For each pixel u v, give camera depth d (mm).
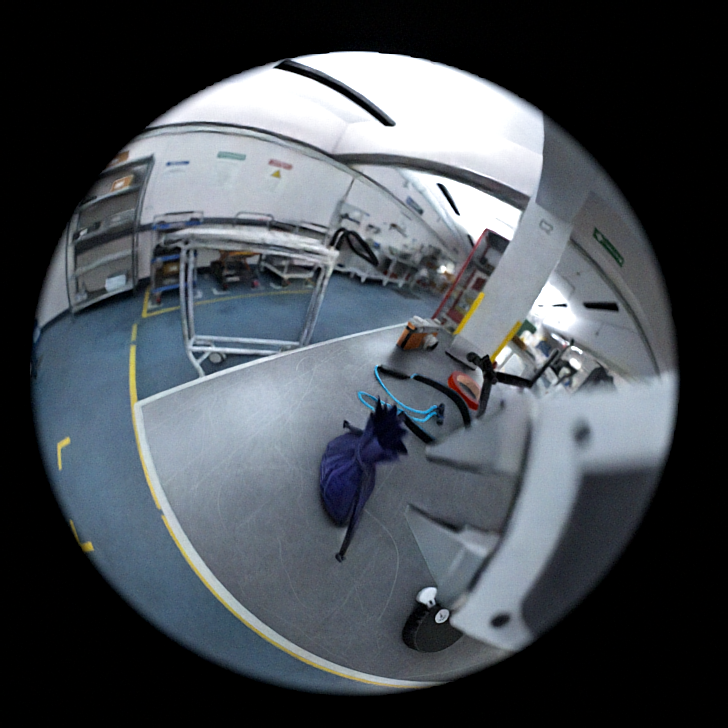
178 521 85
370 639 54
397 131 1133
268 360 263
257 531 114
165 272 1433
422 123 893
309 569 104
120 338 866
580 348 6046
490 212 2771
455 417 327
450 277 8074
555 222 756
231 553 90
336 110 945
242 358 1352
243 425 181
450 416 324
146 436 116
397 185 3079
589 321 2945
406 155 1309
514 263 1241
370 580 108
